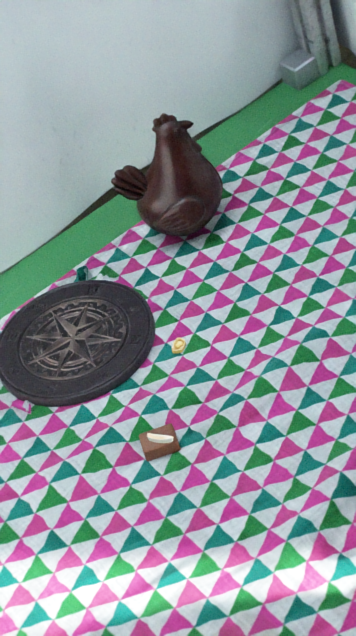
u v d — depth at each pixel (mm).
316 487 1180
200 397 1287
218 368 1307
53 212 1483
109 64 1454
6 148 1412
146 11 1448
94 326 1371
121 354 1336
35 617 1165
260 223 1431
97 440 1269
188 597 1143
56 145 1453
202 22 1490
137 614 1144
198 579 1153
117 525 1211
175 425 1272
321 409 1245
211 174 1403
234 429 1247
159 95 1505
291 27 1569
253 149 1514
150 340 1342
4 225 1451
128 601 1155
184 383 1299
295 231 1411
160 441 1243
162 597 1149
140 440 1253
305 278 1361
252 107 1566
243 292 1369
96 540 1205
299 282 1360
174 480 1230
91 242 1474
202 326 1350
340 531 1150
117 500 1229
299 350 1286
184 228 1404
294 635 1096
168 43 1481
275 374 1272
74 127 1462
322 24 1548
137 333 1350
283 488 1196
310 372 1275
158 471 1241
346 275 1352
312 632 1095
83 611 1158
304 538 1146
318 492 1172
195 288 1388
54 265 1463
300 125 1523
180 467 1238
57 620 1158
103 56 1446
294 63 1557
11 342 1383
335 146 1486
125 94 1482
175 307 1377
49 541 1216
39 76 1406
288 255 1389
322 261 1372
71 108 1450
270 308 1345
